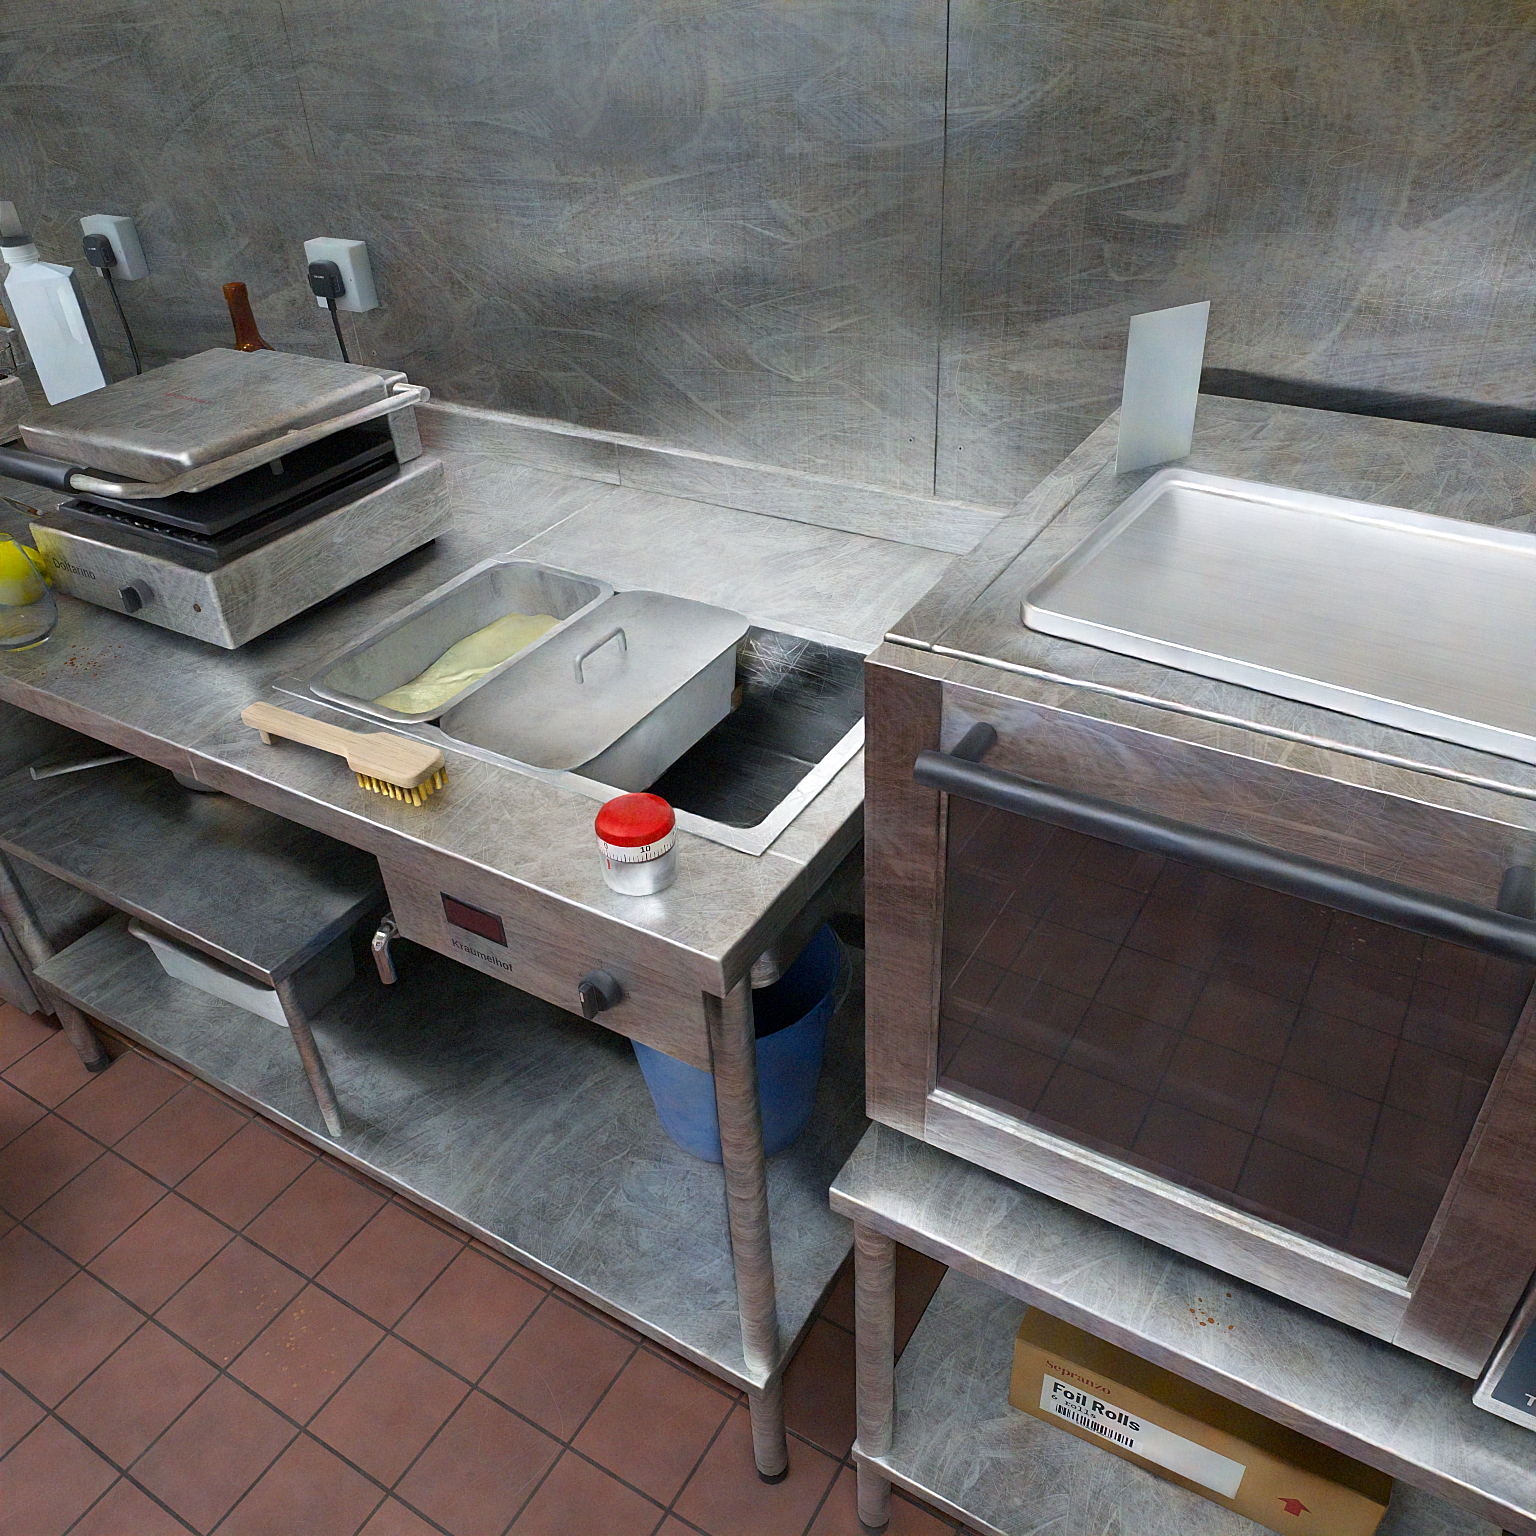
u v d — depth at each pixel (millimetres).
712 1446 1516
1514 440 1040
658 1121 1609
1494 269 1035
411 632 1355
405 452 1465
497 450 1730
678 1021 1002
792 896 989
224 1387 1604
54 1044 2113
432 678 1353
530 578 1452
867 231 1304
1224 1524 1245
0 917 1857
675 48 1309
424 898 1112
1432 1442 870
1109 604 833
